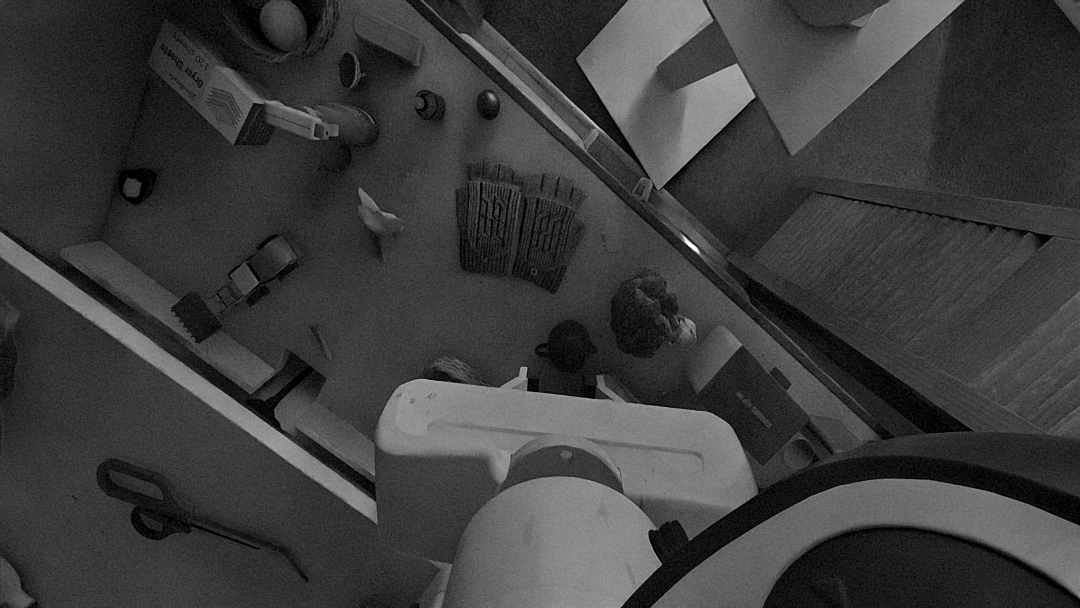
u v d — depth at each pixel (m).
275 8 0.670
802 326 1.330
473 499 0.188
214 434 0.378
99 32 0.657
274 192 0.807
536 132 0.753
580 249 0.803
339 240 0.824
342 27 0.727
